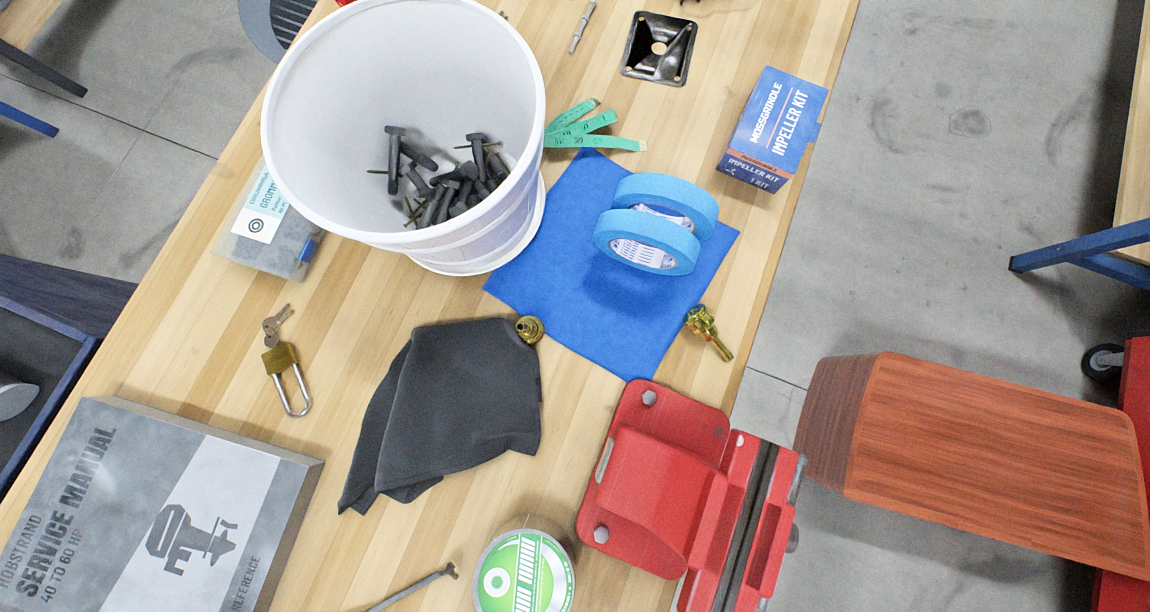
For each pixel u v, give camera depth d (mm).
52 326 538
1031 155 1559
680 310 531
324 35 387
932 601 1257
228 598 440
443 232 335
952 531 1296
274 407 511
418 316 533
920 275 1466
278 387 508
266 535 452
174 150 1575
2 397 504
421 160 494
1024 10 1692
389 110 481
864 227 1503
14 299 554
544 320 529
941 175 1544
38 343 550
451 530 482
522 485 491
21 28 1444
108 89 1630
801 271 1470
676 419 493
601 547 465
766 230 556
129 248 1495
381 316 533
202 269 547
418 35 424
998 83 1623
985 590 1263
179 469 466
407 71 457
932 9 1695
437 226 333
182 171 1557
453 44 432
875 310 1440
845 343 1417
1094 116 1592
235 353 524
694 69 607
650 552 464
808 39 617
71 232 1509
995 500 1047
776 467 364
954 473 1061
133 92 1627
